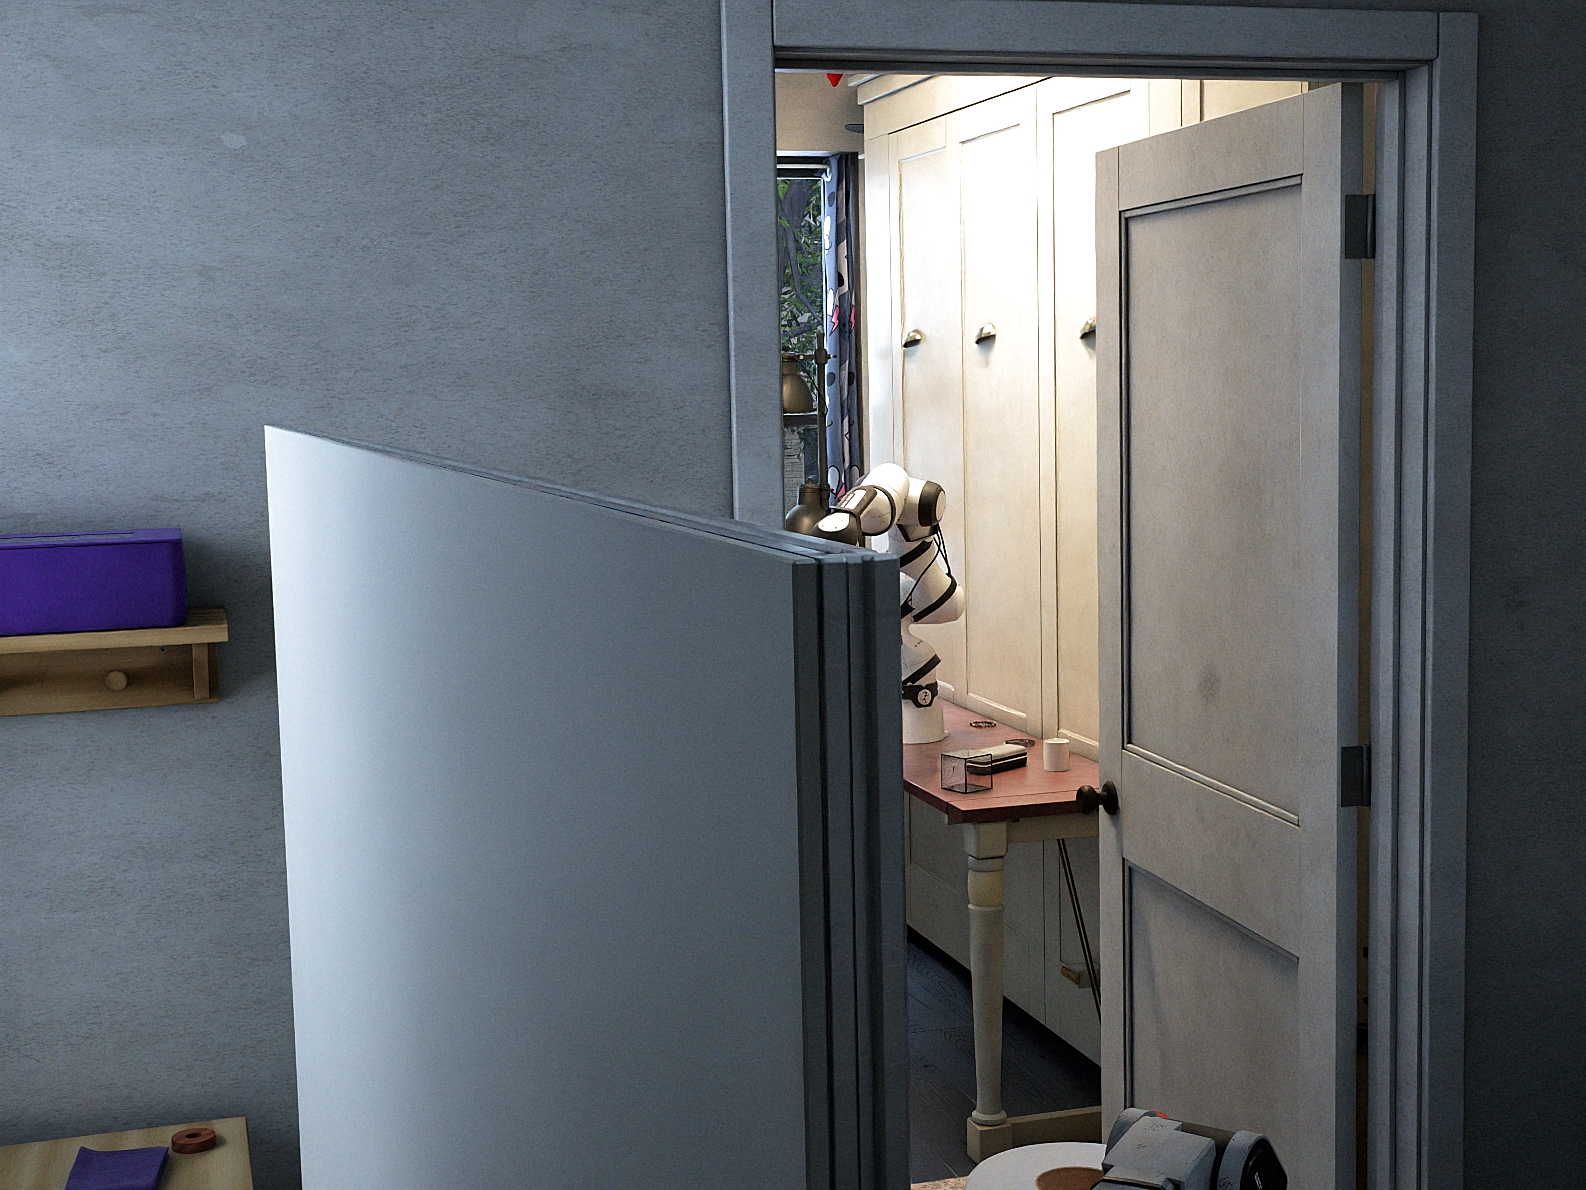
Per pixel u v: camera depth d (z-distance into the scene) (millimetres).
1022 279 4886
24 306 2283
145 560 2160
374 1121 1370
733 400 2509
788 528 5961
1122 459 3697
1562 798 2926
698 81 2473
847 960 471
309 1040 1868
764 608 479
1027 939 5076
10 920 2342
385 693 1183
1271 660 3181
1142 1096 3767
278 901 2426
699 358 2506
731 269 2491
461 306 2419
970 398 5264
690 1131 572
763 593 479
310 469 1548
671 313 2491
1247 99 3849
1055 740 4570
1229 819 3327
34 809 2338
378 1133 1350
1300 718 3081
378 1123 1347
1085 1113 4354
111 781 2358
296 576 1723
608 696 639
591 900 680
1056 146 4678
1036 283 4809
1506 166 2800
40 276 2284
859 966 477
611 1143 671
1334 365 2922
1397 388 2843
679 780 562
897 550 4806
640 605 593
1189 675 3478
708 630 526
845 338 6496
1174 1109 3629
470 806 910
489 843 868
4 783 2326
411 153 2385
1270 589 3173
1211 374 3339
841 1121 474
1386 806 2917
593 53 2434
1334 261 2909
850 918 470
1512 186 2806
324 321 2376
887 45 2519
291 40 2335
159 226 2315
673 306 2491
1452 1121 2907
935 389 5502
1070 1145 2156
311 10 2339
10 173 2265
